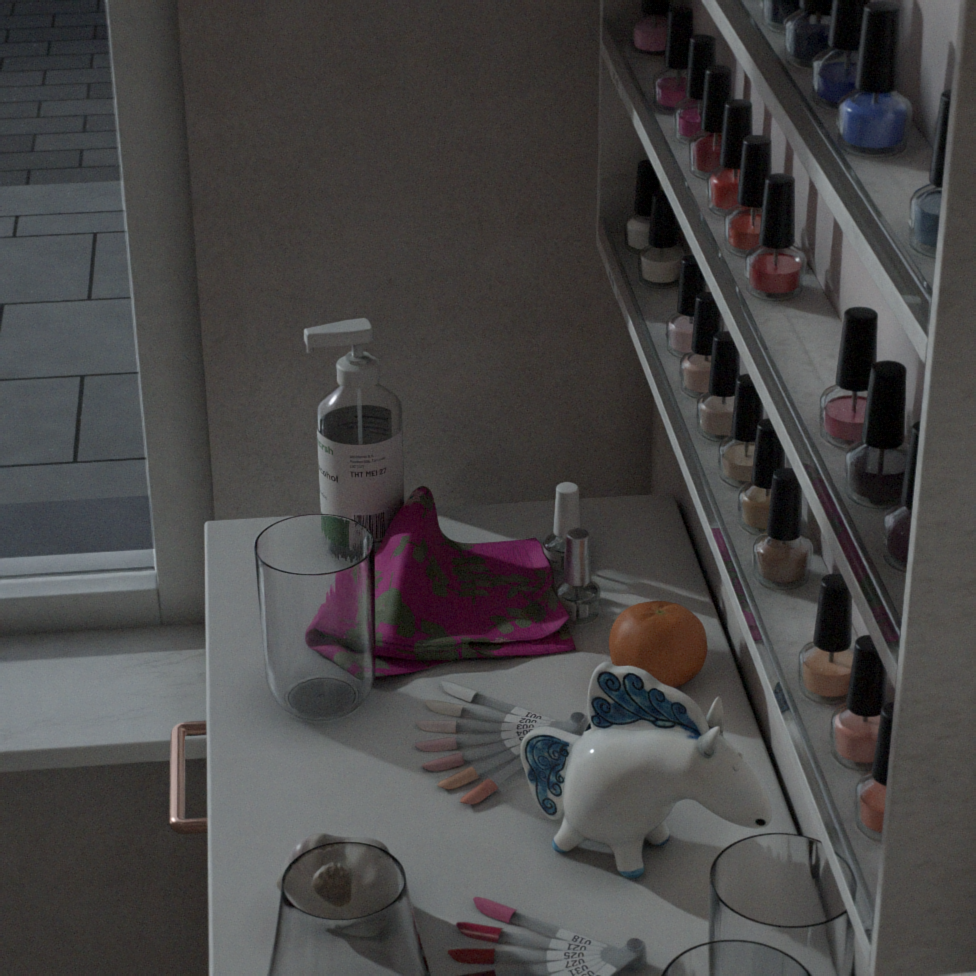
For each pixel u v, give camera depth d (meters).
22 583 2.021
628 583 1.662
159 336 1.897
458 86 1.723
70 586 2.016
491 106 1.733
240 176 1.738
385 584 1.613
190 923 2.070
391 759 1.480
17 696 1.934
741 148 1.333
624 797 1.343
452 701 1.536
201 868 2.042
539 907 1.354
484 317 1.815
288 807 1.438
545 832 1.414
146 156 1.822
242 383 1.820
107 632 2.017
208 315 1.789
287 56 1.697
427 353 1.825
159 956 2.084
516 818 1.427
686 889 1.367
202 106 1.709
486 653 1.573
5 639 2.009
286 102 1.714
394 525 1.652
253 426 1.839
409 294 1.799
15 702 1.926
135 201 1.839
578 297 1.816
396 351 1.821
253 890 1.369
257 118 1.718
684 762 1.321
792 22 1.134
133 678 1.956
